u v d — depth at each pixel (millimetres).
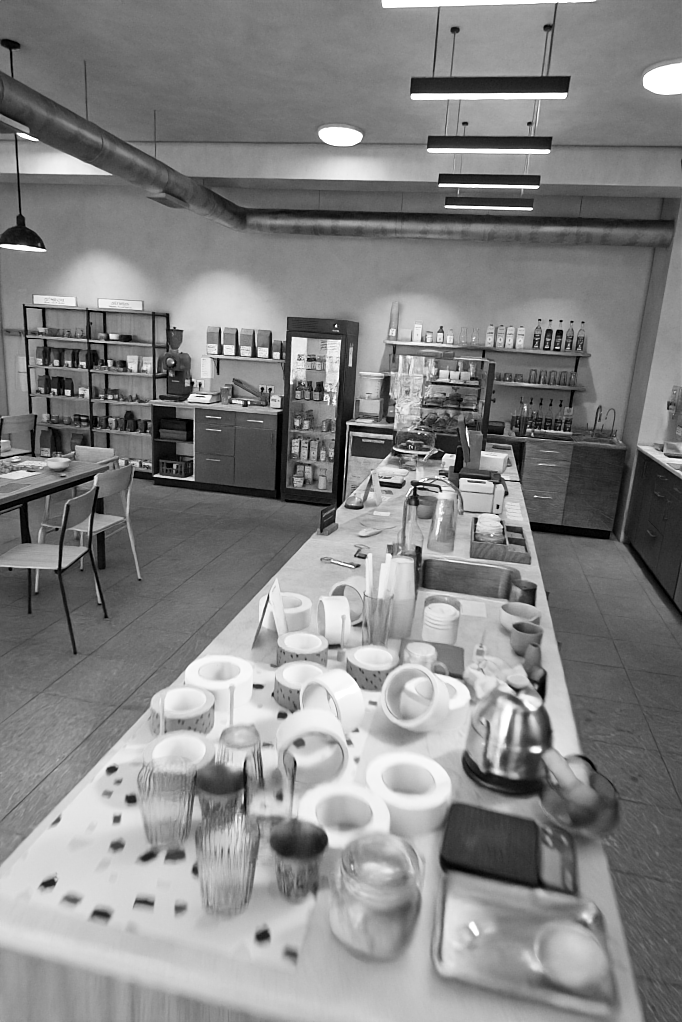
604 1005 731
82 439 7610
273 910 825
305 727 1021
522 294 6482
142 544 5249
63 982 800
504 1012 718
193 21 3279
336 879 880
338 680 1168
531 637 1520
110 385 7620
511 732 1046
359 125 4705
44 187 7233
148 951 761
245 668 1312
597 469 6080
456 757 1157
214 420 6855
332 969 754
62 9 3244
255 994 723
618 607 4587
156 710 1150
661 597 4835
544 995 718
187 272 7127
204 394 7071
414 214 5986
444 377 4496
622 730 3081
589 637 4070
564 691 1407
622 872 2234
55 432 7788
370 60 3600
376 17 3116
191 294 7177
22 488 3753
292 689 1253
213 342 7076
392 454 4222
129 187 7038
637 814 2521
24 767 2558
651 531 5208
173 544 5298
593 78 3642
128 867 876
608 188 4950
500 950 771
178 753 1085
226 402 7020
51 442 7675
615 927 834
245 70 3851
